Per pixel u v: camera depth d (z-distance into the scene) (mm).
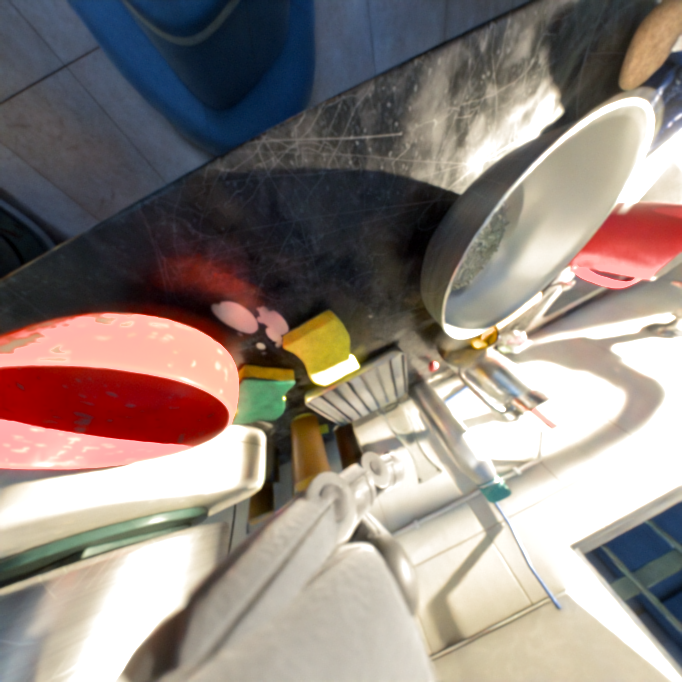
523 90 112
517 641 214
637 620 231
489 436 398
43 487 103
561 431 359
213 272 123
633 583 291
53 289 99
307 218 121
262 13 273
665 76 118
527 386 282
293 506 55
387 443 465
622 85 124
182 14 212
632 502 273
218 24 236
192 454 171
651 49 107
